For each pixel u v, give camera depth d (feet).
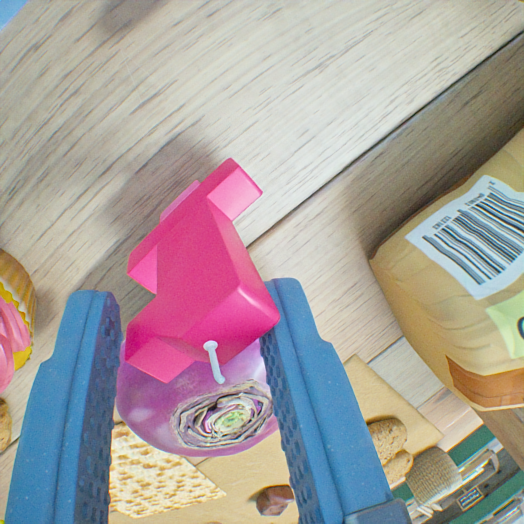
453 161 0.516
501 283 0.344
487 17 0.386
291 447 0.183
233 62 0.357
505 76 0.452
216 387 0.350
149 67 0.335
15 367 0.370
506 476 4.517
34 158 0.345
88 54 0.306
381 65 0.400
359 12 0.355
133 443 0.651
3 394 0.507
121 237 0.431
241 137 0.409
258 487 0.961
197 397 0.348
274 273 0.530
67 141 0.349
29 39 0.274
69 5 0.270
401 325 0.667
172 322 0.221
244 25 0.336
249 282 0.215
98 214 0.406
